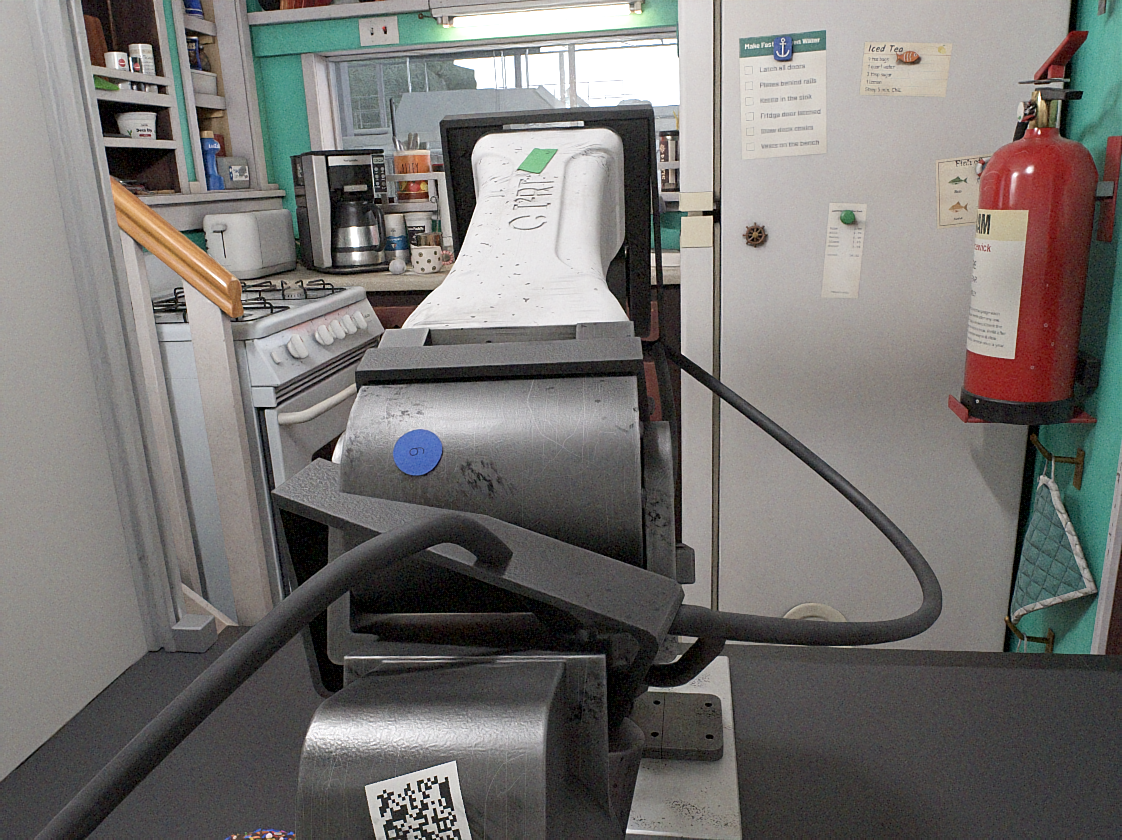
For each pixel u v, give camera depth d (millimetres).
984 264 1181
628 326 221
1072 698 682
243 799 611
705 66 1325
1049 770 602
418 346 215
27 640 666
